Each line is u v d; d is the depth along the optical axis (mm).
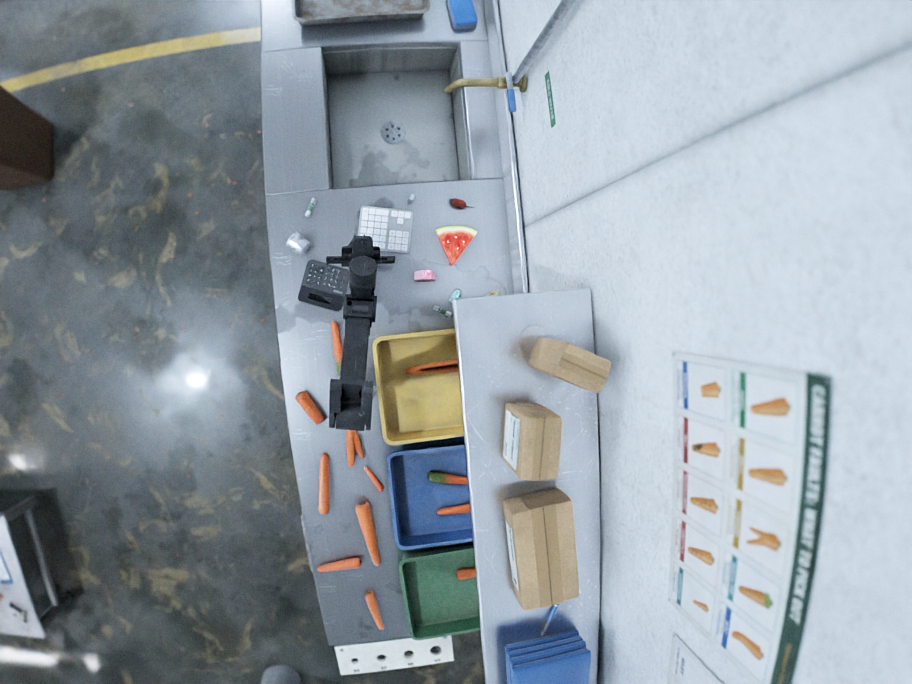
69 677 2139
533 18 1061
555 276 1163
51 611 1919
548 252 1191
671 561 733
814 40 365
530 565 906
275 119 1314
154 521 2175
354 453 1407
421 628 1475
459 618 1506
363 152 1552
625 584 908
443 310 1416
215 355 2172
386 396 1419
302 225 1351
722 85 512
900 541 331
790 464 476
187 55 2032
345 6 1310
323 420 1401
